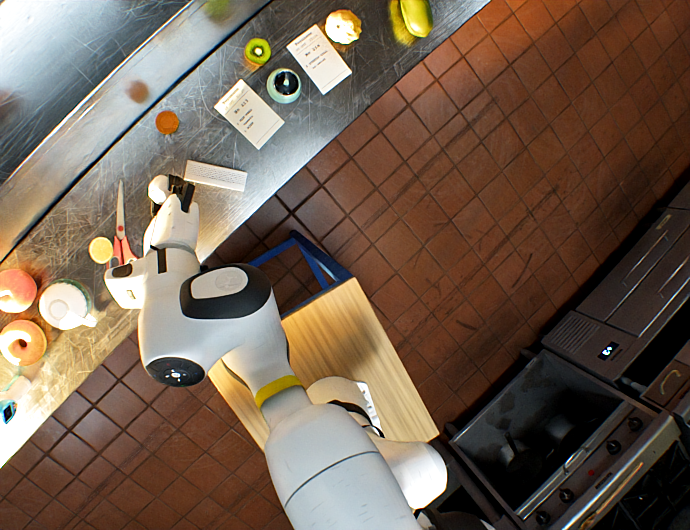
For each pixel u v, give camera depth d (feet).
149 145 2.973
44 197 2.596
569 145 6.944
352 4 3.055
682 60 7.113
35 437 6.099
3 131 1.836
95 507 6.506
